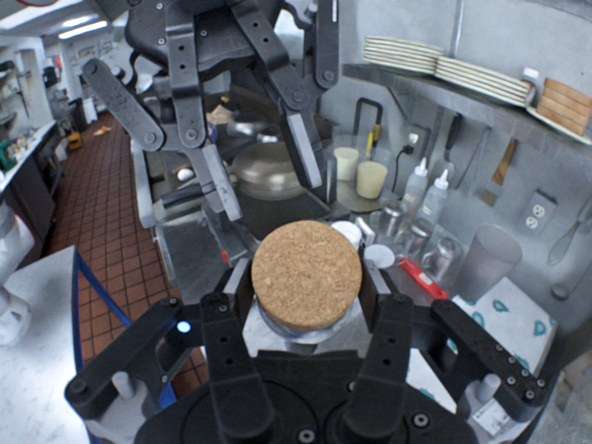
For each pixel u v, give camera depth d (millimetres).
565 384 317
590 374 252
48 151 2071
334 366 66
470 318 78
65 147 3457
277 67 105
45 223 1716
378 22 727
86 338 1237
